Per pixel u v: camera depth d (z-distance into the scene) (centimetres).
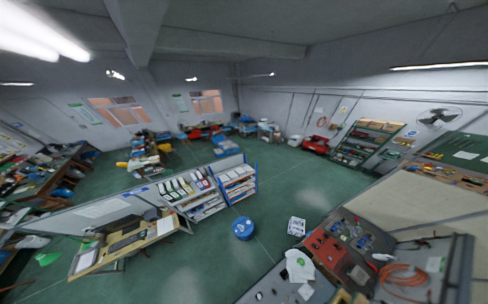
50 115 394.5
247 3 142.6
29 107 365.1
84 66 368.9
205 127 587.9
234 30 216.1
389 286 111.6
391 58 241.7
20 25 23.8
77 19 150.9
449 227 114.1
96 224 168.1
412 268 97.8
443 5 162.0
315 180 340.8
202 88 570.9
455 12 177.5
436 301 80.1
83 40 161.8
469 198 96.6
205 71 534.6
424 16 190.6
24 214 231.6
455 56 194.4
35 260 202.4
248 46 264.6
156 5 82.4
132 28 114.2
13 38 32.8
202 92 719.3
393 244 148.3
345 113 348.1
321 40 291.2
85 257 150.2
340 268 131.2
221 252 203.6
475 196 93.9
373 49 253.1
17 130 329.3
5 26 31.4
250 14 166.3
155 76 463.0
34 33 27.1
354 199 177.1
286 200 287.3
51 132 418.6
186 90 543.2
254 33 233.1
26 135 342.3
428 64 188.4
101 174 395.3
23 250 215.5
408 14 182.4
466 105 207.5
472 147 221.3
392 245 147.5
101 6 138.2
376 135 319.6
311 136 440.6
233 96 675.1
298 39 277.7
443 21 188.2
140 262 195.6
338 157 413.6
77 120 431.9
